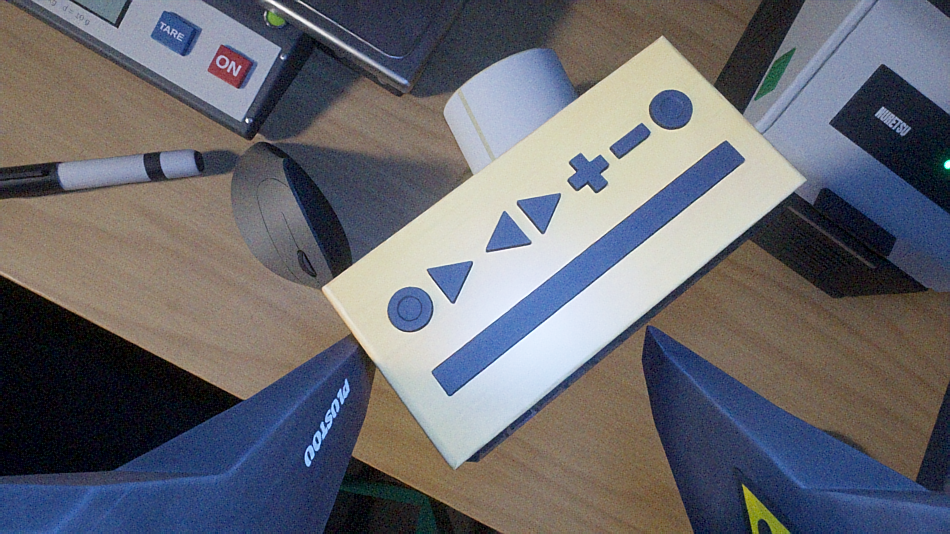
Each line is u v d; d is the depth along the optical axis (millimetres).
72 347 1120
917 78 297
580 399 398
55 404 1103
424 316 106
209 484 68
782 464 73
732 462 85
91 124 352
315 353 364
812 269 418
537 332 106
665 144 115
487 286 109
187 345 349
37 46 351
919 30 290
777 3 415
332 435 102
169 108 363
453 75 407
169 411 1143
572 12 433
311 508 96
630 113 117
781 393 432
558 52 427
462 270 108
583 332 106
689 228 111
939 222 322
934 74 296
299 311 365
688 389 98
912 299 469
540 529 381
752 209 111
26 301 1113
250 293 360
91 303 341
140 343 344
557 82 331
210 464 74
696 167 113
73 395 1111
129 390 1133
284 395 92
